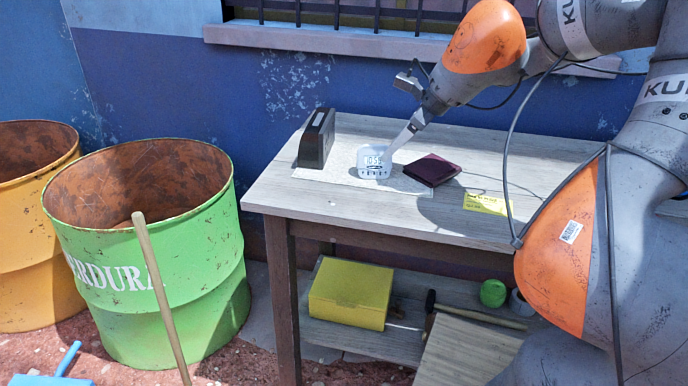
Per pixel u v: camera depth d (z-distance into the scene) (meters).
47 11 1.471
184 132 1.604
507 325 1.318
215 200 1.248
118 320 1.296
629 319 0.440
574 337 0.595
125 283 1.203
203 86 1.482
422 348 1.261
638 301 0.434
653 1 0.573
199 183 1.634
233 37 1.313
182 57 1.443
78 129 1.720
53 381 1.305
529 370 0.599
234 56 1.396
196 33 1.385
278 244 1.022
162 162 1.591
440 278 1.509
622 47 0.623
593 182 0.494
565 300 0.481
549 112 1.251
